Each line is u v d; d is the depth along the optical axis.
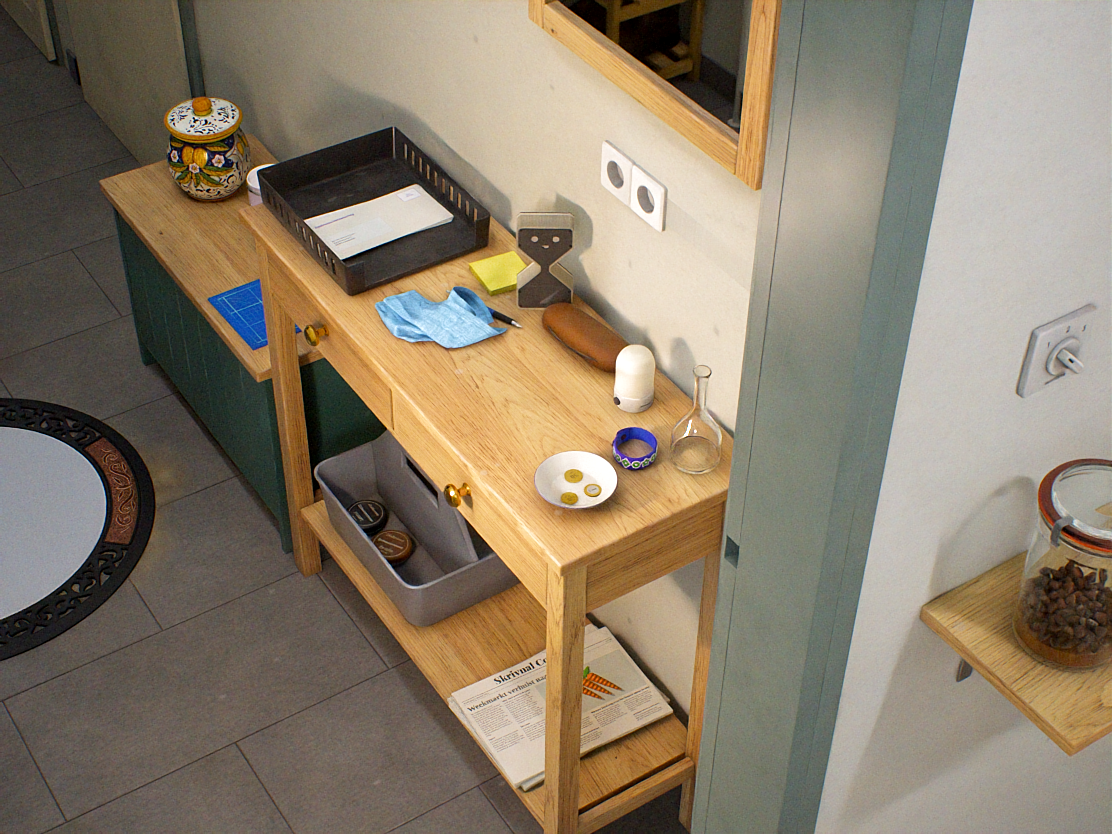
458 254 2.610
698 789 2.056
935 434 1.638
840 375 1.496
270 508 3.239
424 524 2.972
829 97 1.370
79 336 3.742
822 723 1.828
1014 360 1.641
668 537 2.279
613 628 2.909
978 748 2.137
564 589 2.197
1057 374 1.681
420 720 2.966
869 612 1.770
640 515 2.205
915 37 1.268
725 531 1.771
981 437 1.691
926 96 1.315
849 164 1.379
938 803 2.166
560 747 2.411
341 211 2.691
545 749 2.458
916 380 1.564
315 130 3.239
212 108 3.257
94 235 4.024
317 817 2.814
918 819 2.159
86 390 3.608
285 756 2.906
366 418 3.167
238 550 3.265
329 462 3.022
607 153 2.336
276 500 3.176
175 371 3.472
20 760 2.893
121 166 4.242
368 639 3.103
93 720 2.958
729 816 2.010
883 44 1.292
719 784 2.002
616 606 2.866
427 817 2.816
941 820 2.204
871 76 1.317
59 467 3.420
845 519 1.611
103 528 3.294
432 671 2.816
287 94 3.294
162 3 3.647
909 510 1.694
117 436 3.493
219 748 2.917
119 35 3.994
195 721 2.959
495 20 2.487
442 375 2.409
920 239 1.419
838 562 1.650
